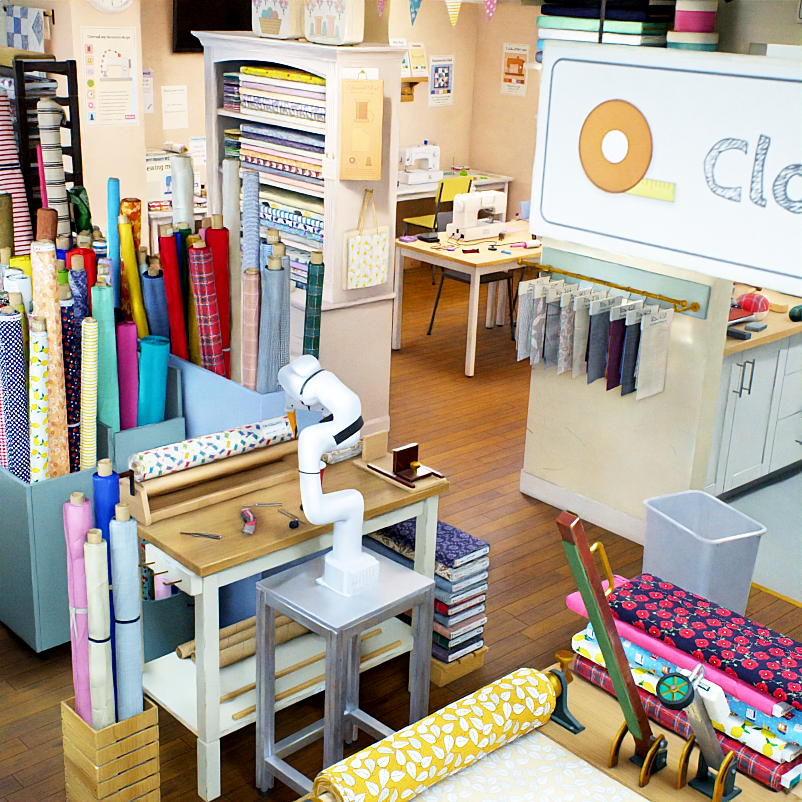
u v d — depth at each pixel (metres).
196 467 3.611
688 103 0.828
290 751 3.616
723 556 4.277
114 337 4.190
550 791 2.288
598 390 5.312
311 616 3.214
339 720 3.268
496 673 4.269
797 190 0.781
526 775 2.330
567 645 4.468
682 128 0.835
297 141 5.972
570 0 4.714
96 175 7.759
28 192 4.990
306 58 5.726
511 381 7.376
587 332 5.070
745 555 4.329
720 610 2.510
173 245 4.238
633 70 0.855
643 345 4.768
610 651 2.142
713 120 0.816
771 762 2.317
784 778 2.302
